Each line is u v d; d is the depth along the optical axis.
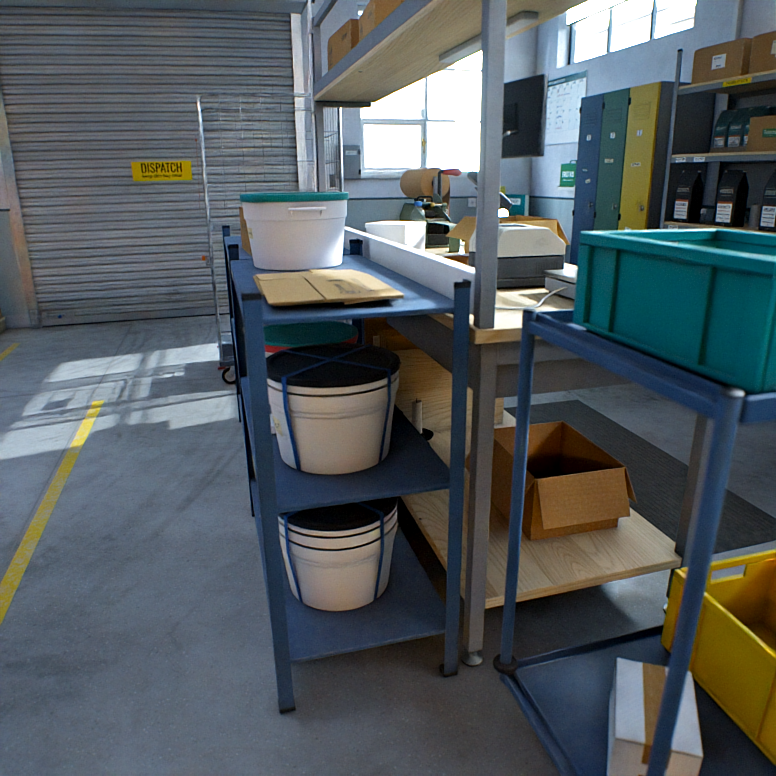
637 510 2.304
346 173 5.743
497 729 1.397
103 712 1.442
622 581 1.916
